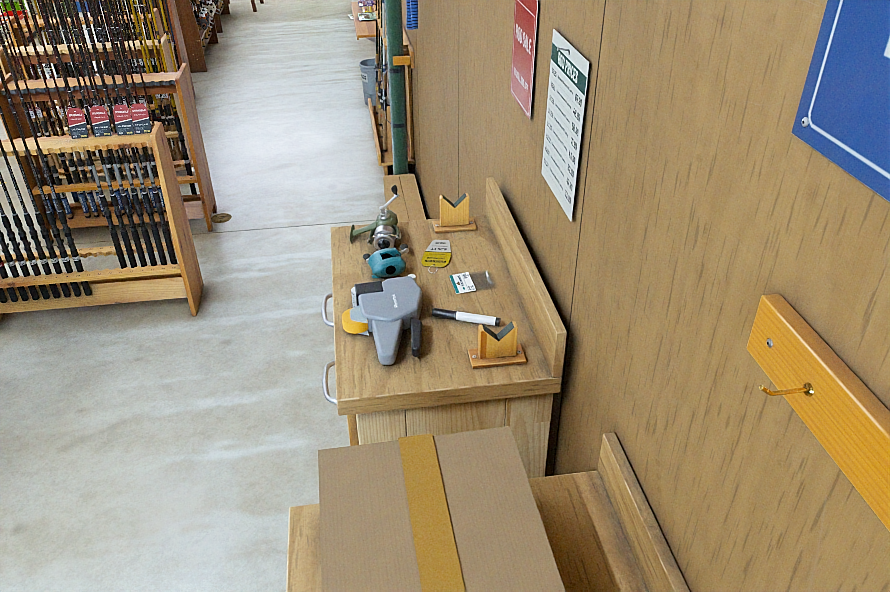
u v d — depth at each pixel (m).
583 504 1.079
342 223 3.633
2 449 2.393
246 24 6.894
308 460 2.334
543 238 1.412
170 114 3.872
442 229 1.715
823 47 0.539
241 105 5.062
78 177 3.515
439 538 0.871
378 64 4.370
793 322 0.594
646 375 0.953
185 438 2.423
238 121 4.810
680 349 0.843
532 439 1.395
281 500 2.203
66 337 2.891
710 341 0.768
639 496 0.990
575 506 1.077
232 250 3.431
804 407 0.580
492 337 1.292
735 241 0.699
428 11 2.834
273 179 4.067
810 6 0.557
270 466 2.316
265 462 2.330
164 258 3.020
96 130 2.660
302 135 4.593
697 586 0.855
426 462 0.971
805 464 0.618
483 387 1.274
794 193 0.599
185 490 2.240
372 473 0.959
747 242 0.678
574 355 1.274
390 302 1.409
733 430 0.736
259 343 2.841
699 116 0.747
